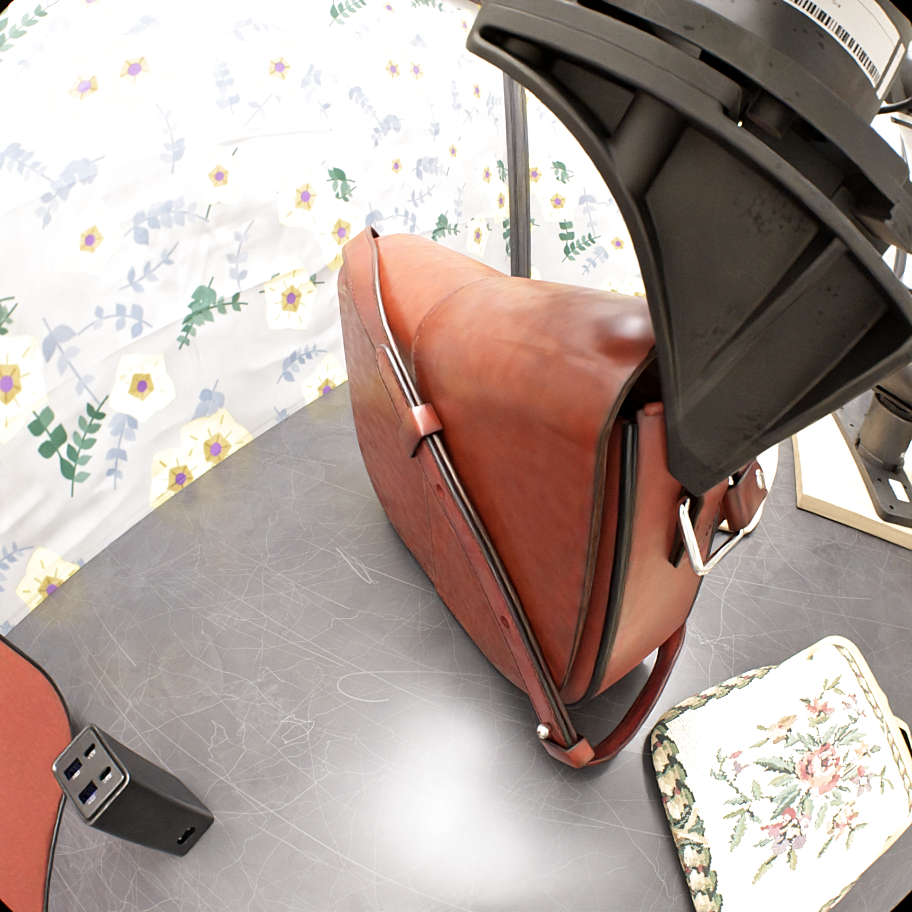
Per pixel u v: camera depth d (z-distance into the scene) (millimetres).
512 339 130
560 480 120
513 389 127
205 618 260
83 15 102
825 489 291
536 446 125
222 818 152
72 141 174
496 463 149
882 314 54
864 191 53
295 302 430
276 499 359
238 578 290
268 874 129
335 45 320
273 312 411
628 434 107
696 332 85
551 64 64
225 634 251
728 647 219
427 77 445
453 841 151
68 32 104
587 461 107
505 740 195
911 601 198
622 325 107
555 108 60
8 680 126
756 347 78
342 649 244
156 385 327
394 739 198
